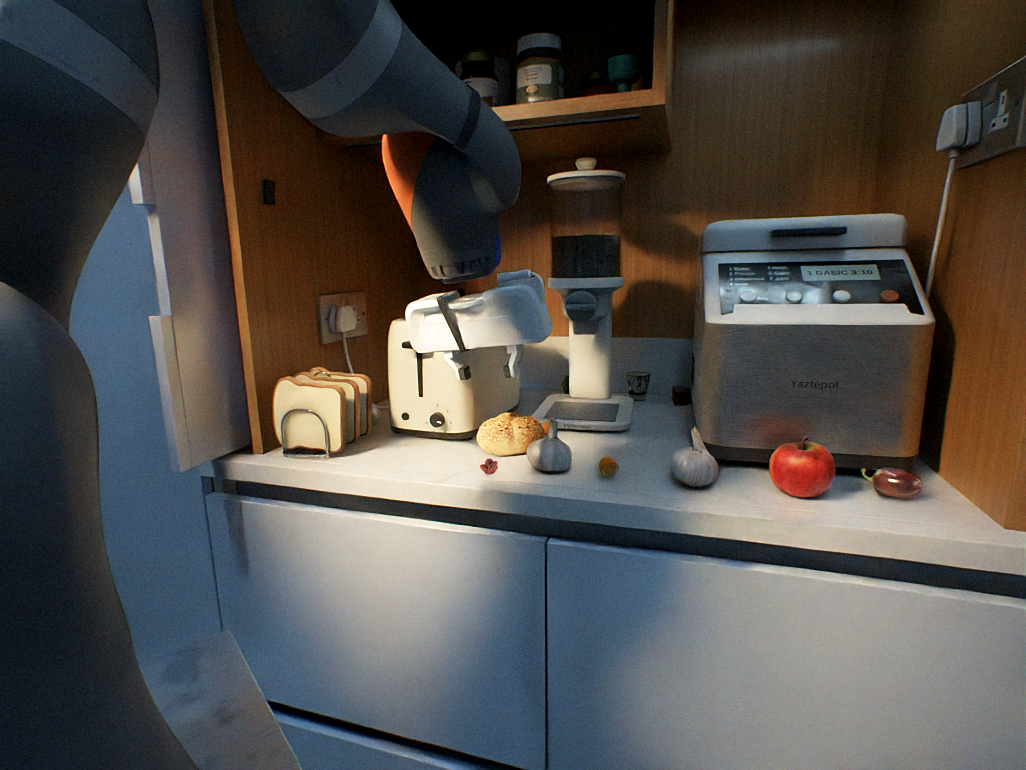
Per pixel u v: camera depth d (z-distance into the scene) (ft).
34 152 1.071
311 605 2.758
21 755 1.067
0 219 1.140
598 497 2.200
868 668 1.979
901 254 2.400
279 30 1.499
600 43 3.622
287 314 2.943
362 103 1.727
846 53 3.225
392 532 2.518
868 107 3.240
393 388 3.022
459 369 2.561
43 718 1.087
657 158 3.646
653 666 2.240
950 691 1.909
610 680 2.314
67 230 1.219
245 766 1.648
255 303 2.721
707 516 2.044
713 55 3.435
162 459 2.891
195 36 2.520
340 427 2.684
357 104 1.725
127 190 2.624
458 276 2.301
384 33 1.658
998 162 1.999
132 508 3.035
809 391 2.285
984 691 1.877
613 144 3.374
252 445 3.013
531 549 2.313
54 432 1.000
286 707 3.175
